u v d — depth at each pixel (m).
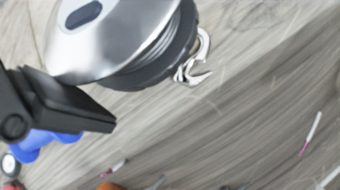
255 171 0.188
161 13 0.052
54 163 0.261
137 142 0.223
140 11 0.054
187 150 0.209
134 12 0.054
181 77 0.200
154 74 0.081
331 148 0.160
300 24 0.173
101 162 0.236
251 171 0.190
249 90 0.192
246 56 0.193
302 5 0.171
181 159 0.210
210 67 0.203
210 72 0.198
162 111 0.216
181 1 0.082
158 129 0.217
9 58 1.548
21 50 1.473
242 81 0.194
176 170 0.211
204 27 0.204
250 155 0.191
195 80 0.200
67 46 0.063
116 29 0.055
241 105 0.194
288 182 0.176
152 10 0.053
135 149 0.224
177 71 0.204
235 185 0.194
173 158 0.212
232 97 0.197
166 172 0.214
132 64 0.079
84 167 0.244
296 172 0.174
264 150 0.187
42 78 0.055
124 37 0.055
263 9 0.186
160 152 0.216
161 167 0.216
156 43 0.074
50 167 0.265
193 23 0.078
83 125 0.057
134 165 0.224
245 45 0.193
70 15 0.061
